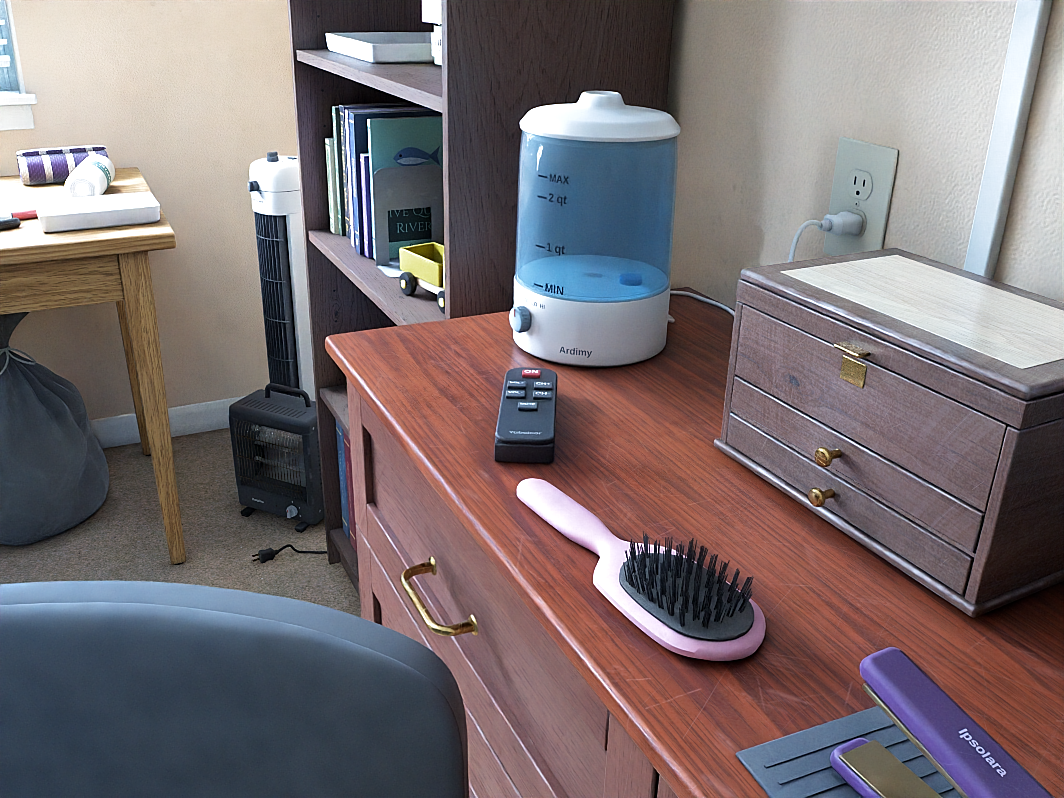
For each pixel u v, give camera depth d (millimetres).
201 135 2470
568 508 701
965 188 867
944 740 417
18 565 2131
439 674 672
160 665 676
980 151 846
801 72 1031
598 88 1176
